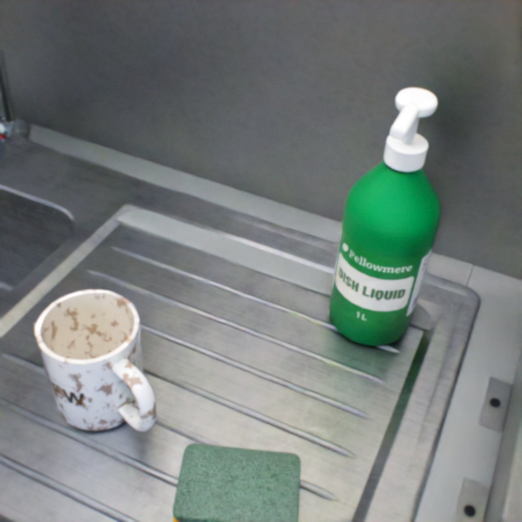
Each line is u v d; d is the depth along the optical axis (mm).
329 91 711
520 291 741
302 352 656
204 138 822
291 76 719
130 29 769
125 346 523
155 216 798
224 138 809
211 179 859
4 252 890
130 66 802
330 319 694
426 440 581
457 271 760
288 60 709
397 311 631
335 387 628
